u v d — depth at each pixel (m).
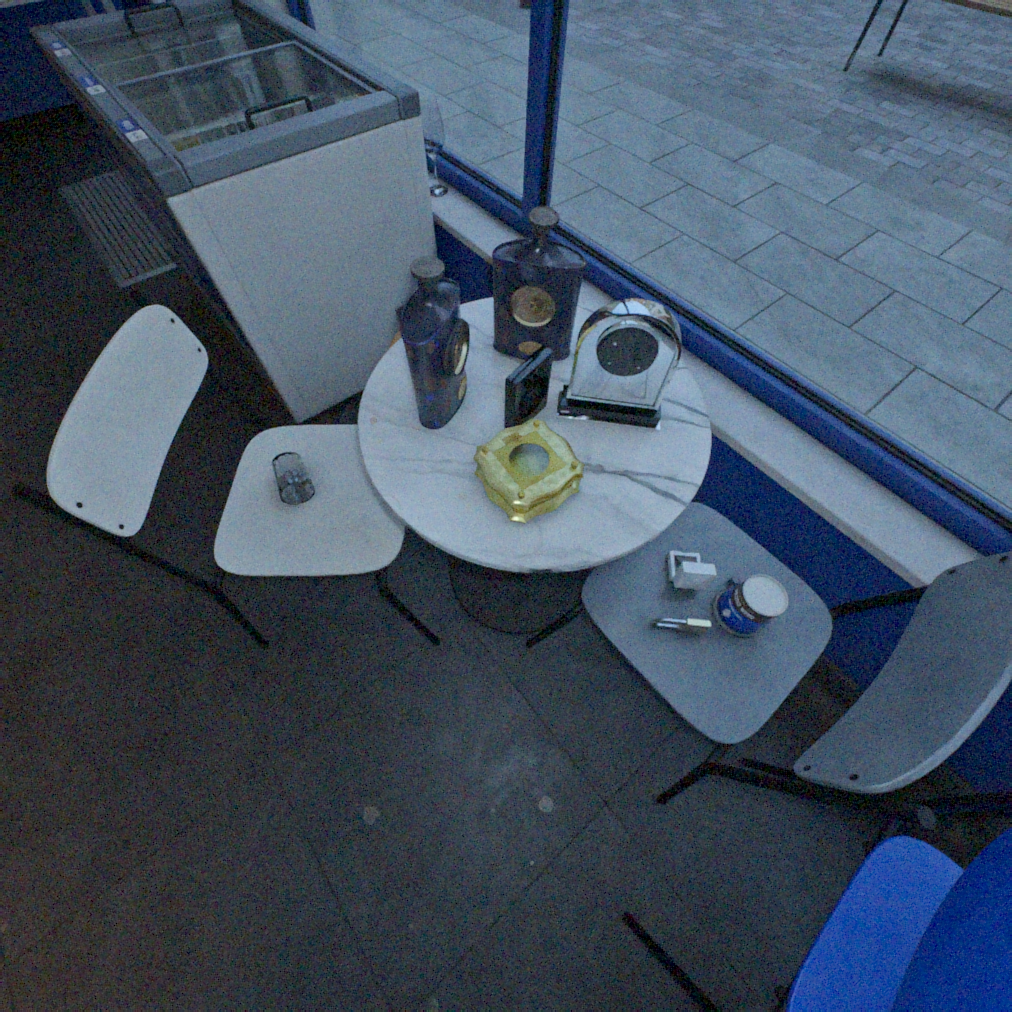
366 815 1.109
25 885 1.040
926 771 0.463
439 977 0.968
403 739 1.190
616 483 0.711
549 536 0.665
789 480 0.944
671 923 1.013
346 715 1.218
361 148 1.150
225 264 1.133
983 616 0.596
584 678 1.267
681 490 0.705
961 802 0.638
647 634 0.877
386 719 1.214
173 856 1.067
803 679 1.269
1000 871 0.509
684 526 0.996
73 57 1.240
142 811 1.110
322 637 1.320
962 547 0.868
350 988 0.959
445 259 1.611
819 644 0.870
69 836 1.085
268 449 1.091
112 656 1.291
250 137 1.016
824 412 0.968
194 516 1.515
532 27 0.991
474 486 0.707
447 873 1.054
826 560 1.031
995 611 0.587
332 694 1.244
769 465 0.963
